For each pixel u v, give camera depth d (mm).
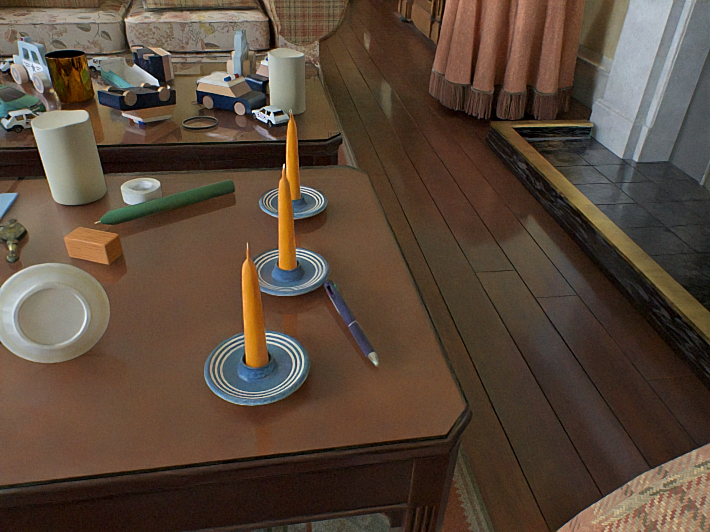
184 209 836
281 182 608
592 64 2685
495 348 1253
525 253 1594
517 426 1070
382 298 668
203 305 646
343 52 3519
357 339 583
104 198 856
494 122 2253
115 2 2267
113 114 1168
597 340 1288
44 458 468
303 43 2131
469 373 1185
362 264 728
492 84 2444
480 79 2434
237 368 542
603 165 2108
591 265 1553
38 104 1129
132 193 821
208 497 504
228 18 2104
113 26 2022
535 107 2512
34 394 526
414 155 2167
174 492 493
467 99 2562
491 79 2423
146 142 1048
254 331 506
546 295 1428
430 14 3747
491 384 1160
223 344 561
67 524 493
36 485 447
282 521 538
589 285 1472
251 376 527
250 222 810
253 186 908
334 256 742
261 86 1267
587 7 2748
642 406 1123
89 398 524
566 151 2214
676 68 1956
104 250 684
